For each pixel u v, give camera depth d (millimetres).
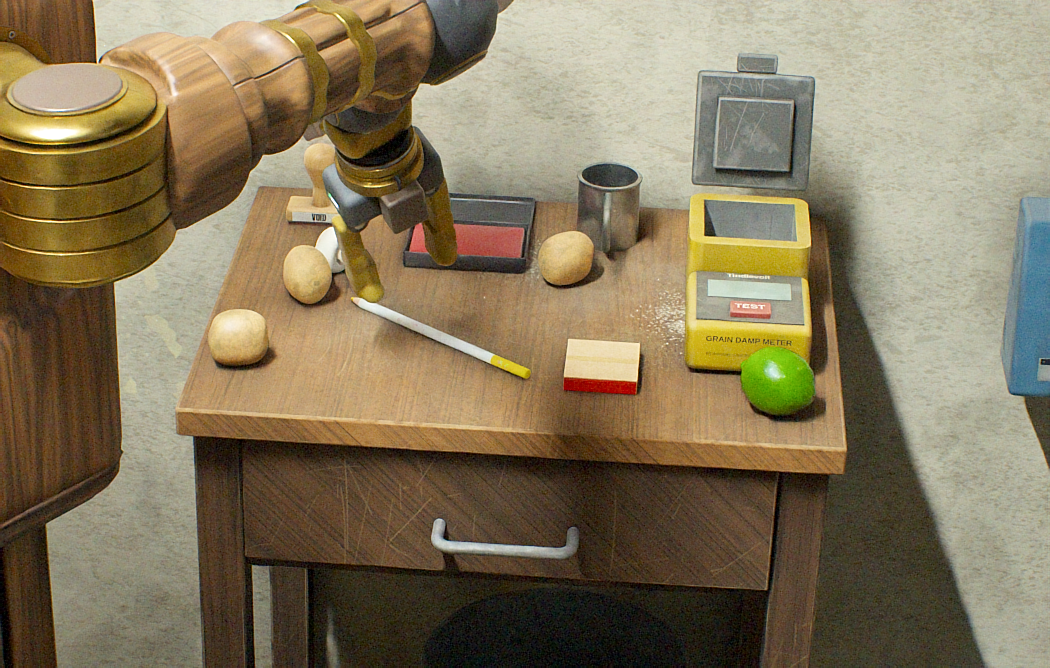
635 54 2309
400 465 2039
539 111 2342
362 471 2044
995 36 2277
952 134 2325
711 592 2098
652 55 2309
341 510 2063
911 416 2468
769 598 2087
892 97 2312
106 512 2584
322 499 2059
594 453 2007
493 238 2273
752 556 2058
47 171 1312
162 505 2575
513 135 2356
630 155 2357
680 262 2274
